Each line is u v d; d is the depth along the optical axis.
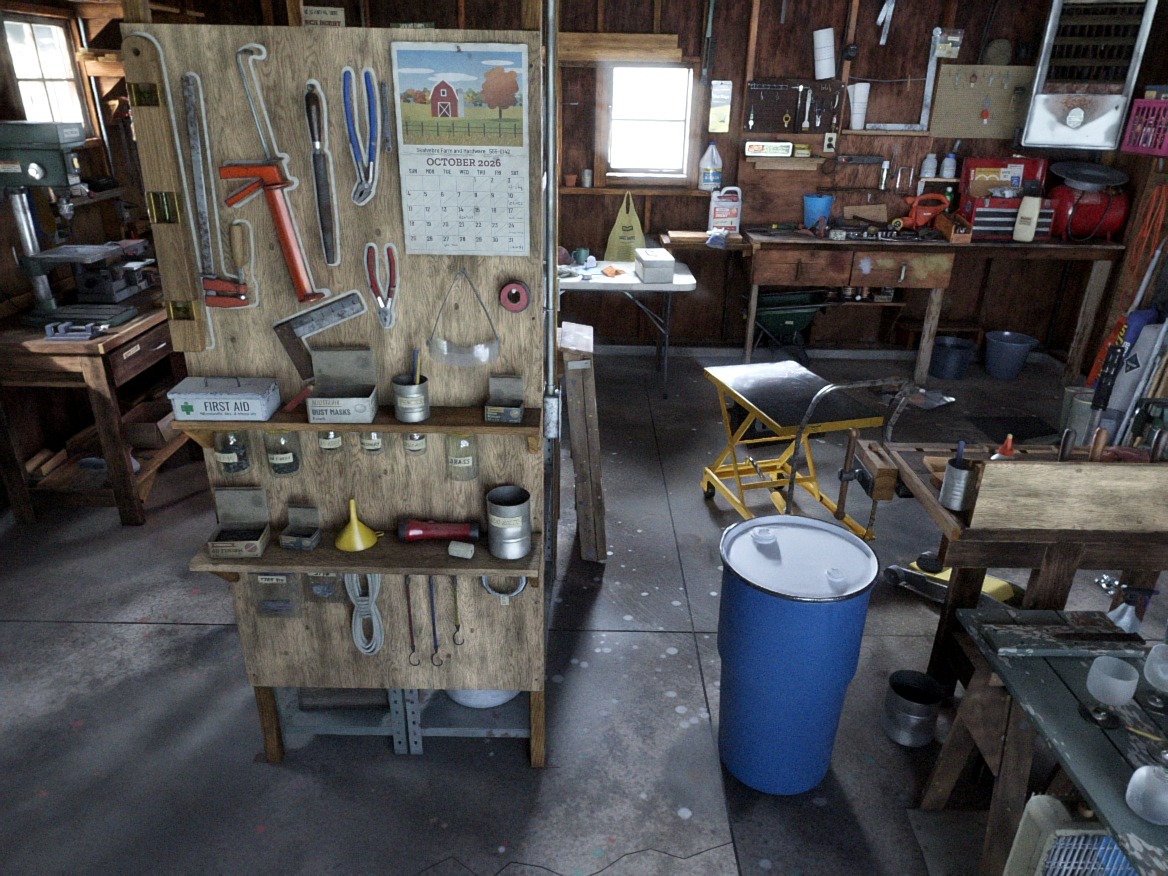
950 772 2.103
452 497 1.939
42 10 3.706
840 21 5.073
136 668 2.683
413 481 1.922
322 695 2.368
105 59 3.897
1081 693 1.657
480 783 2.270
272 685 2.180
